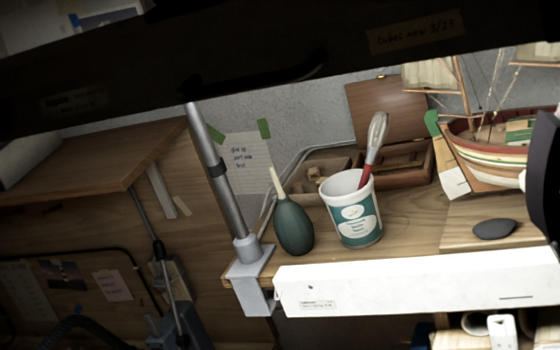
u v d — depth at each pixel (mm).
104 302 1630
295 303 889
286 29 427
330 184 933
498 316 801
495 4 374
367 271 834
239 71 448
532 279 752
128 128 1338
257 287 936
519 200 851
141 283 1547
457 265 786
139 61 476
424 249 866
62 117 519
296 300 886
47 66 523
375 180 1026
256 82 409
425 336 978
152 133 1261
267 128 1257
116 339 1539
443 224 902
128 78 483
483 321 866
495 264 763
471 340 847
